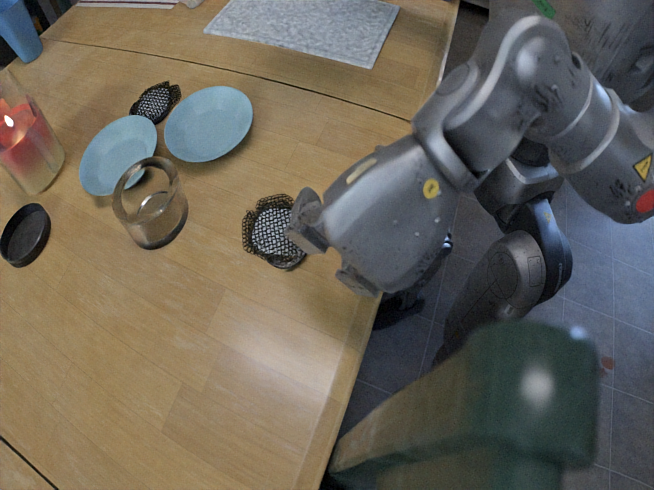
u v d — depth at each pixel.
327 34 0.569
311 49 0.550
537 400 0.094
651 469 0.876
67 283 0.377
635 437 0.918
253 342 0.348
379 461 0.187
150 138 0.461
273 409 0.319
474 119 0.213
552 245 0.442
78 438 0.298
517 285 0.446
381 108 0.491
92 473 0.283
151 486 0.282
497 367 0.107
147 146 0.462
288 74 0.528
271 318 0.359
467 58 1.768
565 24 0.272
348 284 0.323
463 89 0.217
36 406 0.310
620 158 0.214
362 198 0.241
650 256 1.217
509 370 0.103
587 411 0.092
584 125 0.209
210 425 0.311
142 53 0.581
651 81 0.283
